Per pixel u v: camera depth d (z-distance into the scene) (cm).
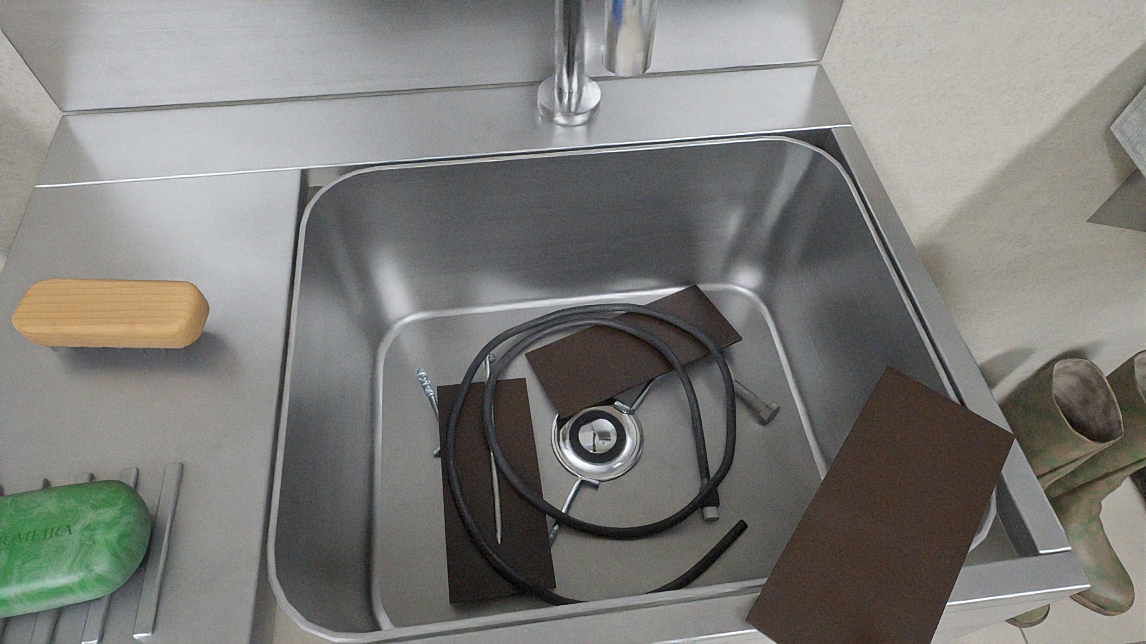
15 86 51.3
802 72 56.8
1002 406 129.1
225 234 46.3
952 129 67.6
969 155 71.0
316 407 44.3
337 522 45.3
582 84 51.8
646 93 55.0
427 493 54.0
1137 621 118.1
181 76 50.9
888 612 33.6
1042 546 36.2
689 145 52.2
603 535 52.0
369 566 50.5
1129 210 77.7
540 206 55.0
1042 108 66.9
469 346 61.3
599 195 54.9
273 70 51.5
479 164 50.9
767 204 57.4
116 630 33.2
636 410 58.3
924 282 45.3
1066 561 35.8
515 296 63.1
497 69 53.8
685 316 62.4
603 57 30.5
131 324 38.4
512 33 51.5
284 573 35.9
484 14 49.9
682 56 55.1
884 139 67.5
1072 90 65.5
